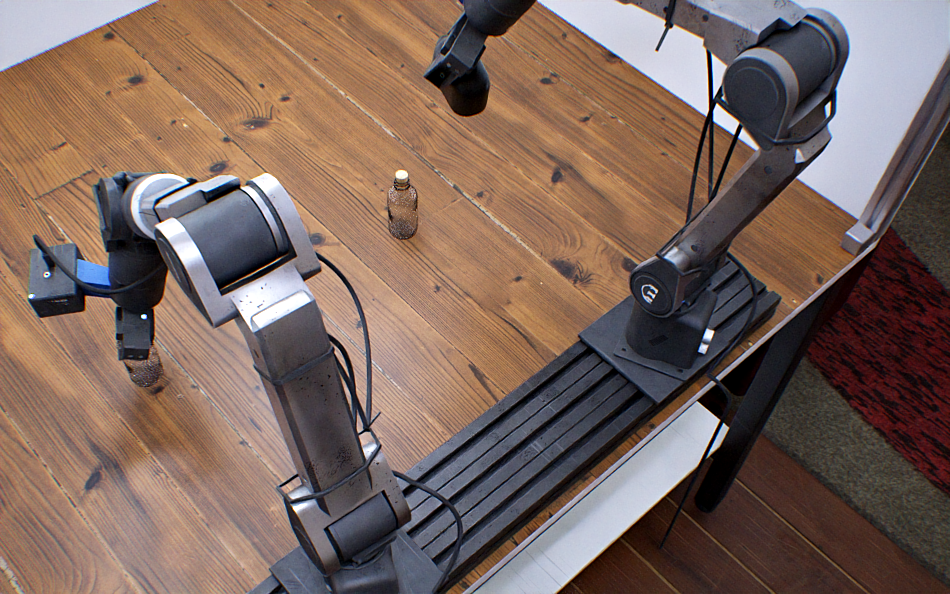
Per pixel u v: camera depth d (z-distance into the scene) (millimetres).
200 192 703
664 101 1444
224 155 1349
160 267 935
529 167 1357
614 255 1271
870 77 1187
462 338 1187
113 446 1086
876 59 1167
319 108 1409
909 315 2262
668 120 1421
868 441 2065
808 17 782
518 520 1016
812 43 765
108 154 1342
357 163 1349
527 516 1037
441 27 1524
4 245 1244
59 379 1133
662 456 1764
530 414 1081
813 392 2131
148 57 1460
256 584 1001
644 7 827
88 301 1198
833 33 775
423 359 1167
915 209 2456
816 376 2155
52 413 1107
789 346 1489
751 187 856
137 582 998
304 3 1546
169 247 667
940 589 1889
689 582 1880
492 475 1037
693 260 968
